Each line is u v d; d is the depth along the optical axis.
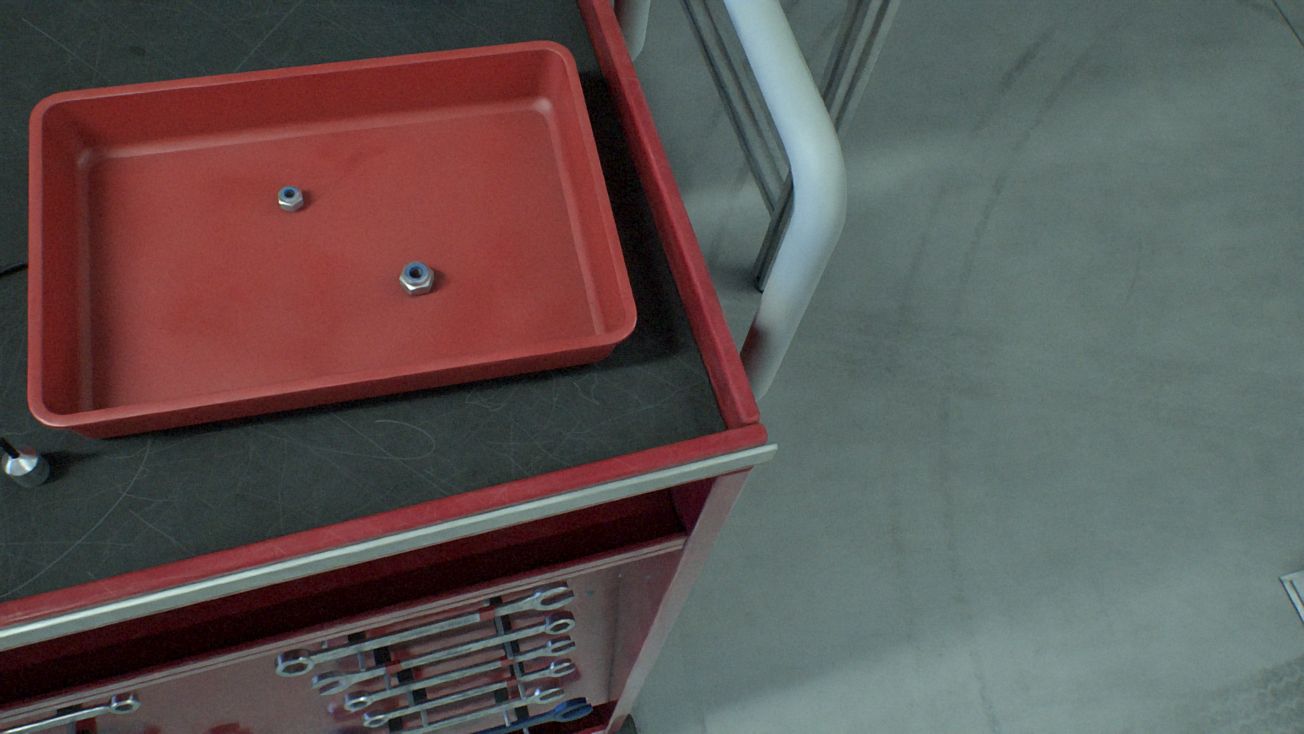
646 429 0.652
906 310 1.995
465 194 0.710
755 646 1.716
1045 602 1.783
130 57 0.737
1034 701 1.714
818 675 1.705
